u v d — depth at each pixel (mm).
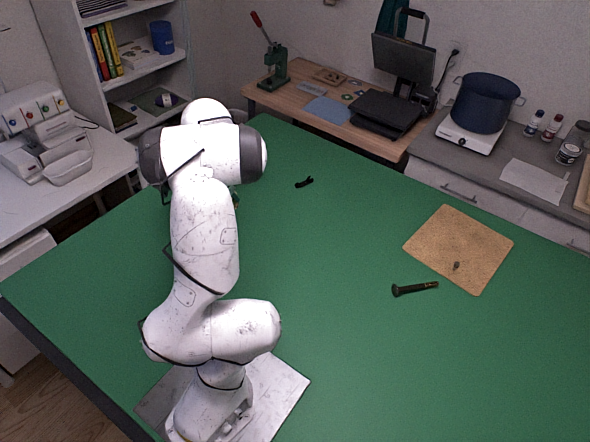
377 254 1351
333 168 1666
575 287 1310
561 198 1554
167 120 2609
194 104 723
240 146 644
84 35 1603
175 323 668
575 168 1706
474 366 1090
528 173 1655
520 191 1567
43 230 1572
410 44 1700
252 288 1219
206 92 2887
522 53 1782
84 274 1211
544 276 1334
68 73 1847
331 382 1032
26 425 1637
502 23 1761
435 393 1031
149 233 1345
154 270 1240
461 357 1107
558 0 1601
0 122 1463
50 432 1625
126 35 2115
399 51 1754
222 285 649
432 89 1978
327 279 1263
